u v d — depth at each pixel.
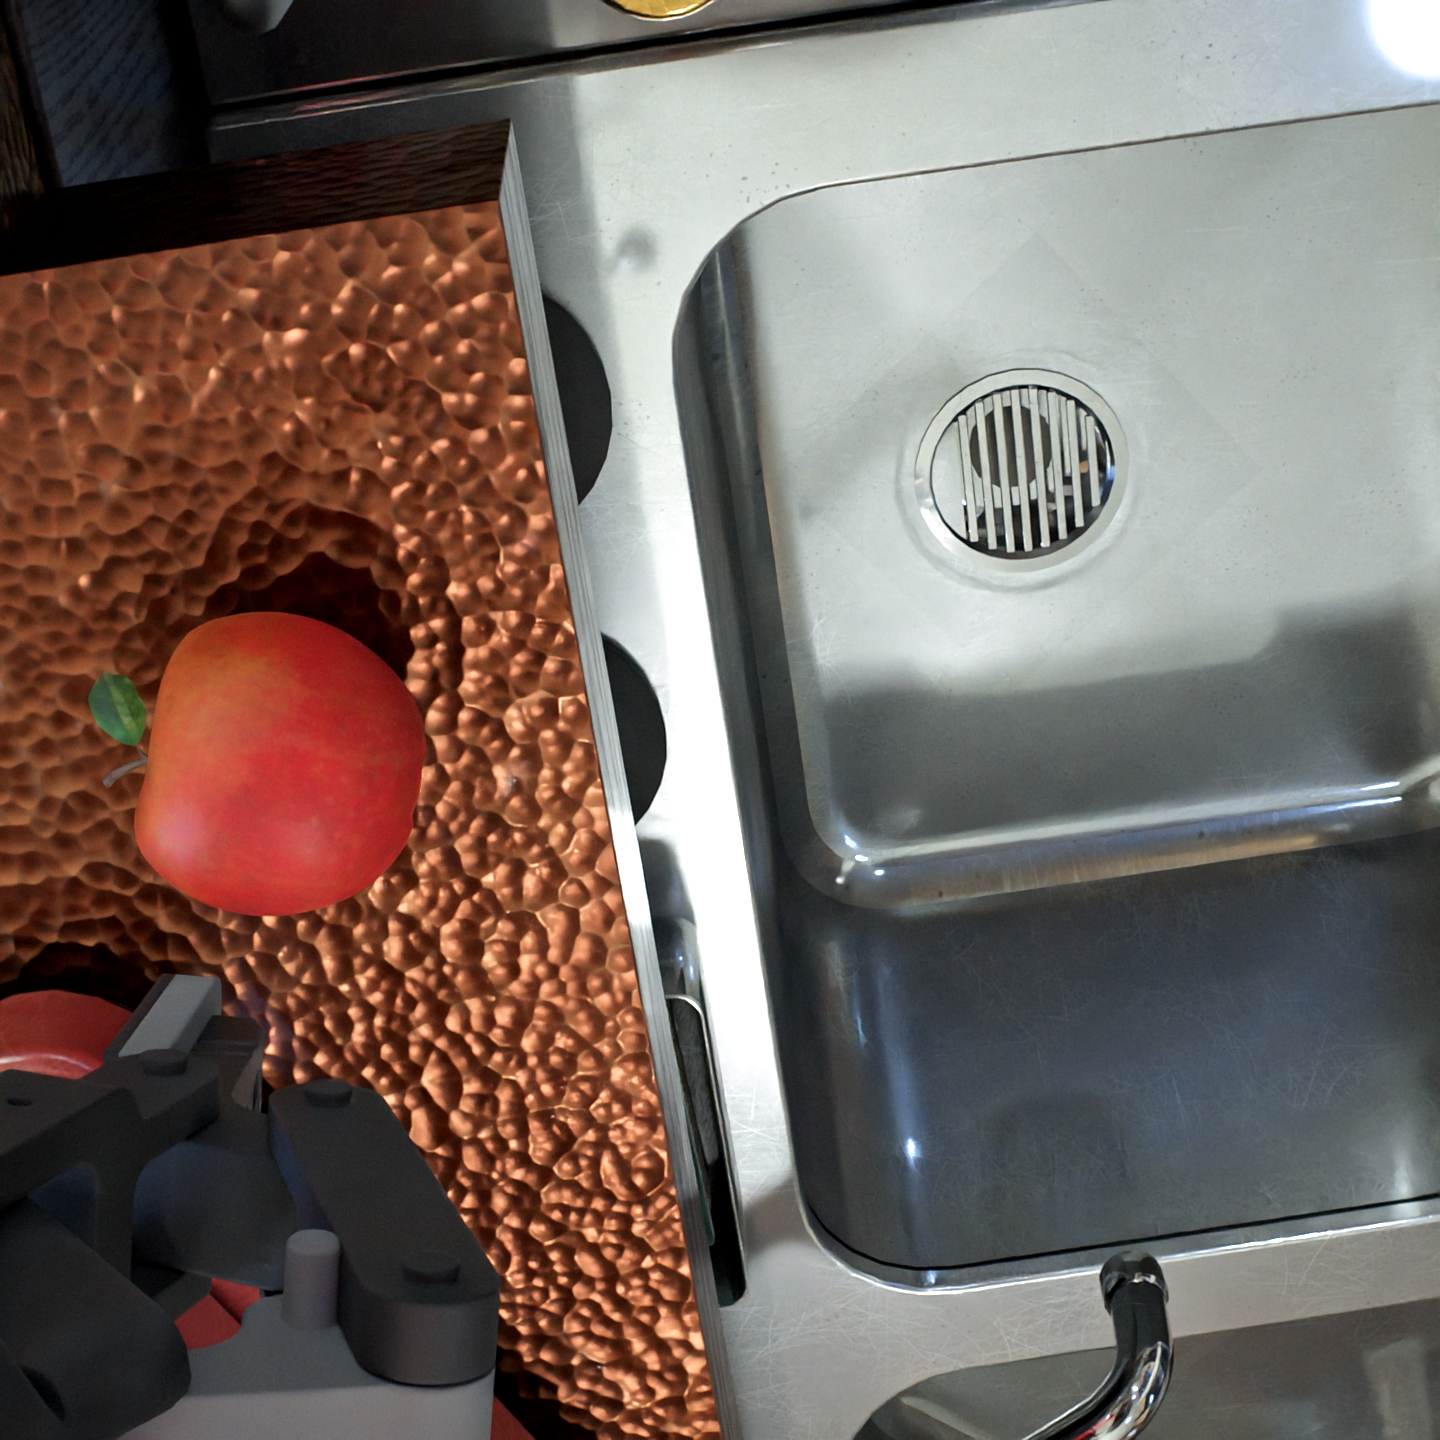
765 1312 0.881
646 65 0.680
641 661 0.762
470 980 0.562
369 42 0.690
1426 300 0.997
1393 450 1.026
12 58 0.528
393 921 0.554
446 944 0.557
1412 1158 0.908
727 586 0.906
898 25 0.679
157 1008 0.281
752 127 0.689
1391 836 1.094
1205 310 0.995
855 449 1.014
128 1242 0.238
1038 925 1.075
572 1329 0.610
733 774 0.782
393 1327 0.202
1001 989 1.037
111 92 0.603
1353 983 1.008
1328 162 0.969
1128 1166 0.927
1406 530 1.043
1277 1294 0.891
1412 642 1.067
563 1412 0.622
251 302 0.488
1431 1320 1.243
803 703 1.063
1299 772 1.094
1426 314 1.000
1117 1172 0.925
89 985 0.557
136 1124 0.237
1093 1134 0.946
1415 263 0.990
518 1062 0.573
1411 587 1.055
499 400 0.500
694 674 0.765
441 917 0.554
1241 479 1.029
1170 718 1.078
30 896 0.546
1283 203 0.976
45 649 0.519
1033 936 1.068
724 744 0.777
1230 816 1.099
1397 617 1.062
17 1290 0.198
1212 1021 0.998
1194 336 0.999
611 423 0.721
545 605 0.521
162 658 0.522
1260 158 0.967
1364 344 1.004
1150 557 1.043
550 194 0.695
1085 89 0.689
